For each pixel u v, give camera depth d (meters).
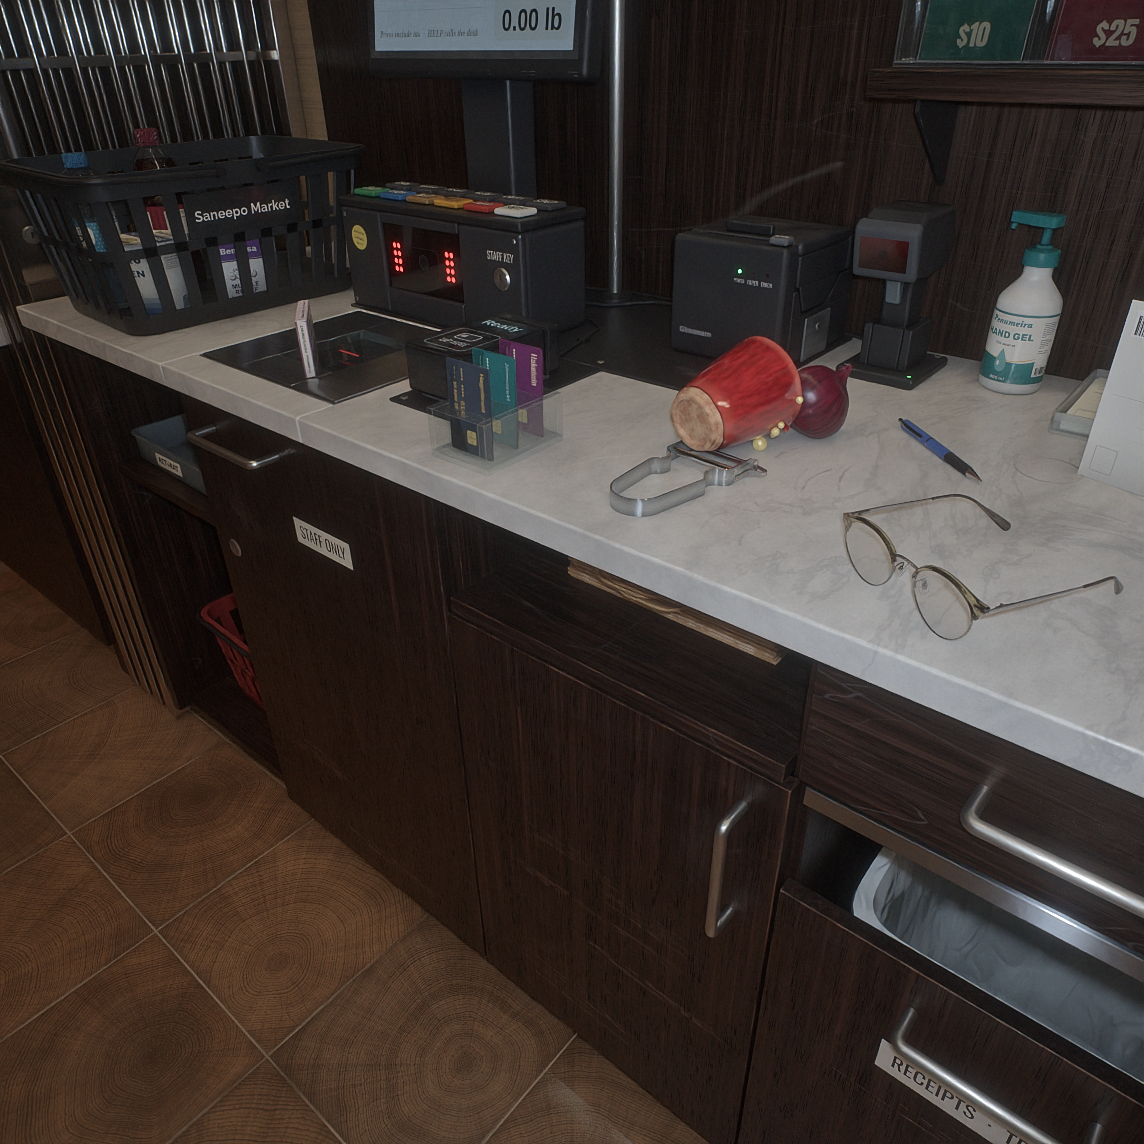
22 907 1.459
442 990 1.320
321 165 1.208
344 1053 1.241
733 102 1.070
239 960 1.369
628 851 0.889
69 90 1.516
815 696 0.640
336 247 1.288
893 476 0.759
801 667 0.798
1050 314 0.872
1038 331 0.879
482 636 0.898
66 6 1.473
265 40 1.572
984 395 0.921
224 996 1.318
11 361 1.586
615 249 1.210
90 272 1.124
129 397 1.446
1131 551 0.646
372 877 1.499
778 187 1.078
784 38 1.000
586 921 1.008
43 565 1.986
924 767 0.603
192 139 1.698
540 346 0.937
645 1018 1.013
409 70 1.130
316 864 1.525
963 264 0.977
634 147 1.184
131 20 1.552
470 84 1.110
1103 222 0.876
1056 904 0.580
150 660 1.810
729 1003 0.885
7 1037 1.271
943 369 0.992
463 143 1.378
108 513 1.584
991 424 0.854
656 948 0.932
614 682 0.788
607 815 0.886
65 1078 1.217
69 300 1.319
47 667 2.016
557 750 0.896
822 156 1.028
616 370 0.995
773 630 0.601
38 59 1.288
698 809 0.786
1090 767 0.491
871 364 0.970
